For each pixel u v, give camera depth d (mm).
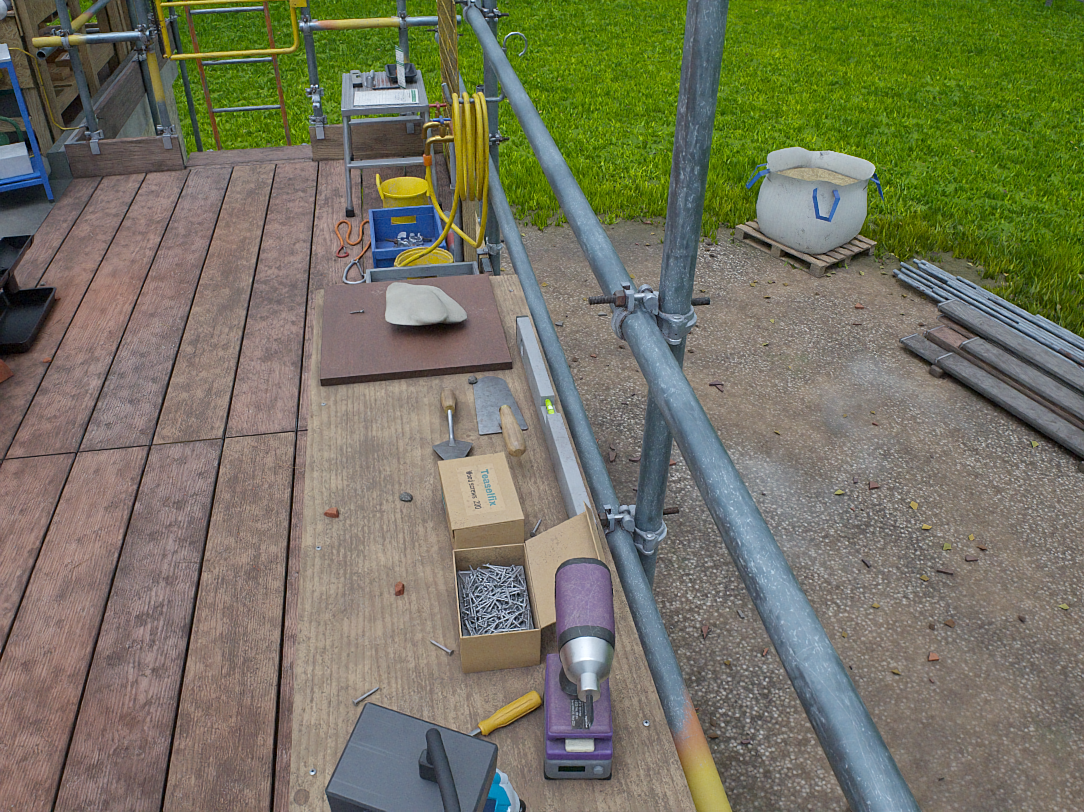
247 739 1882
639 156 11676
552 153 1717
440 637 1135
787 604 789
